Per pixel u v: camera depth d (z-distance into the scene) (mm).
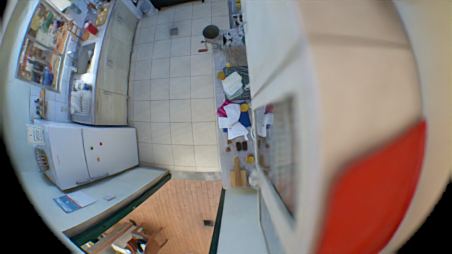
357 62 169
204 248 1581
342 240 97
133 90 2294
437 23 81
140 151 2061
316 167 147
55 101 1026
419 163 107
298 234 147
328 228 111
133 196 1025
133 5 2217
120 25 1981
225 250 470
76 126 1014
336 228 109
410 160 121
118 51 1977
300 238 135
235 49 1494
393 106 153
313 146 163
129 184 1236
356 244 85
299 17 183
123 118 1988
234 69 1435
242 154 1274
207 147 2104
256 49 538
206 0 2678
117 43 1939
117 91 1923
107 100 1666
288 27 223
